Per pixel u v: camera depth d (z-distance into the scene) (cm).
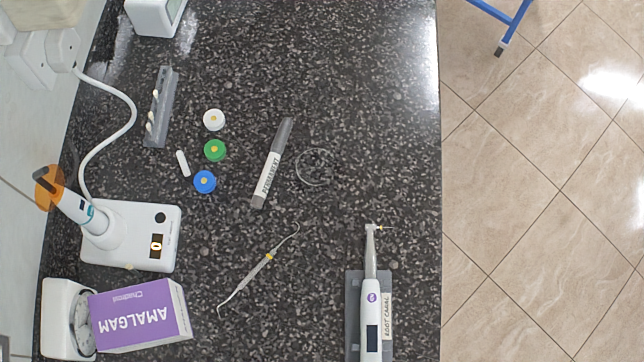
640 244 162.8
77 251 66.3
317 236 68.9
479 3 166.7
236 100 74.8
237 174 71.1
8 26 9.2
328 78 76.6
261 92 75.4
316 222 69.5
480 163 169.3
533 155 171.4
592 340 151.4
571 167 170.8
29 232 56.7
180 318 59.4
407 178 72.1
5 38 9.3
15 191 52.9
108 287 65.0
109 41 75.1
